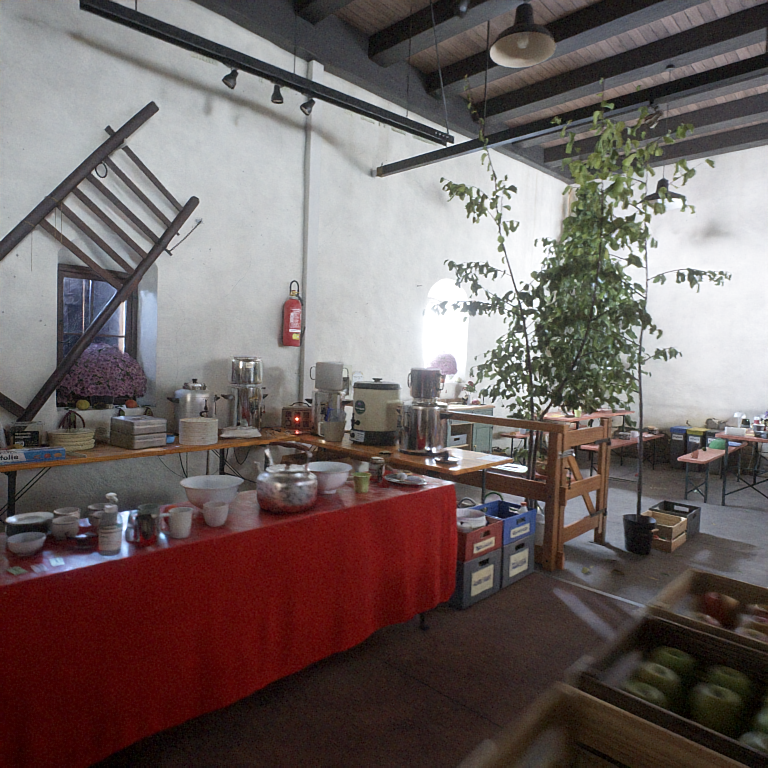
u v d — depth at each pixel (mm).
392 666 2548
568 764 785
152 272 4337
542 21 5220
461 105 6738
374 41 5508
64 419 3816
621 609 3238
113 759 1921
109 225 3849
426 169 6545
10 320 3593
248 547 2073
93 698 1715
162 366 4345
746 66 3561
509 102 6579
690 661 941
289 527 2206
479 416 4144
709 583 1279
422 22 5089
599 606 3266
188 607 1919
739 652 950
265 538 2127
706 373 7895
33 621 1584
